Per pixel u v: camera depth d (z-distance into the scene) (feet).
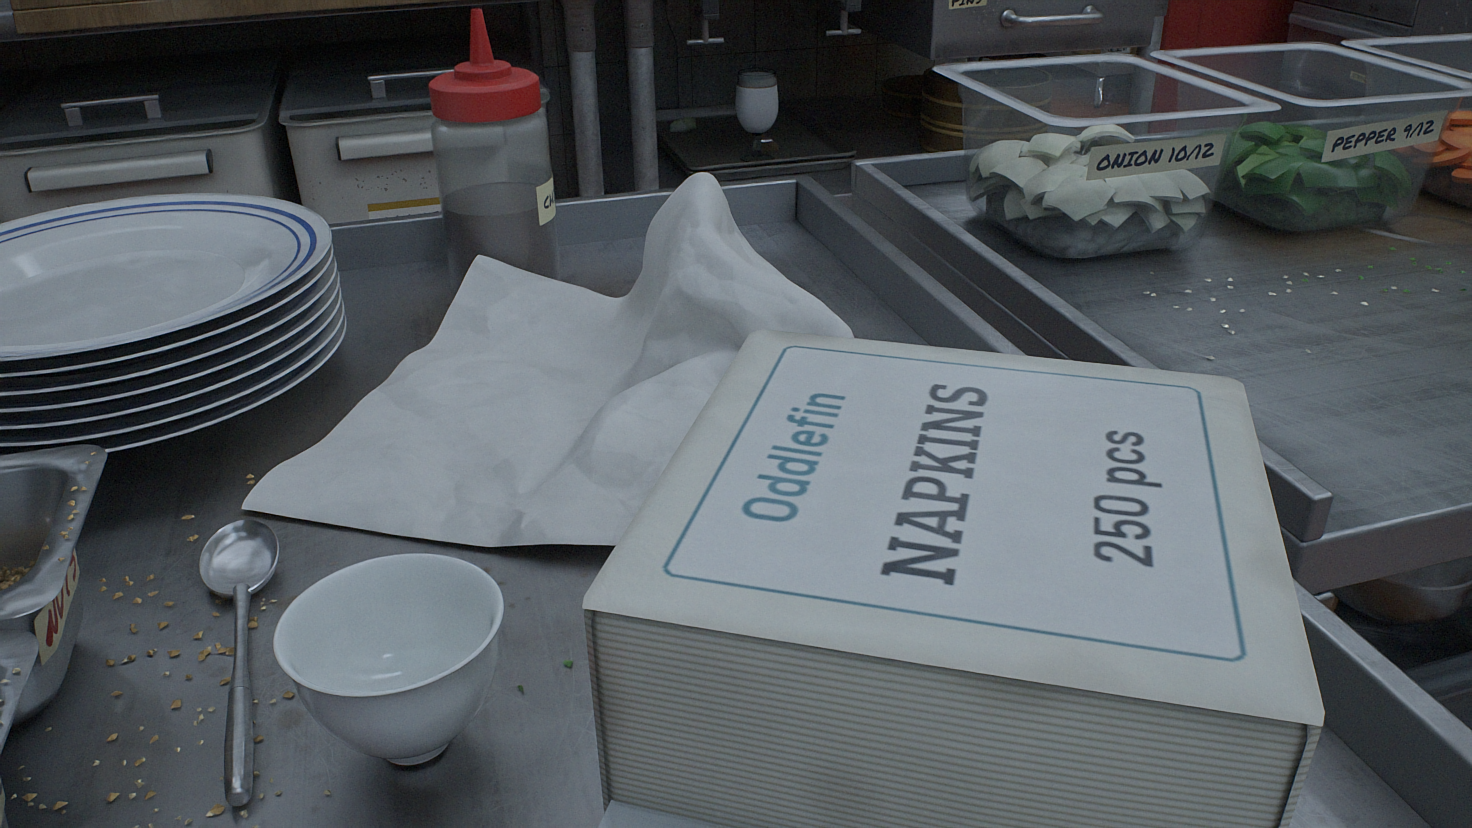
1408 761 1.130
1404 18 9.244
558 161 8.570
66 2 4.986
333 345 1.974
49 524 1.364
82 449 1.378
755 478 1.015
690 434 1.090
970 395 1.154
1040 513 0.962
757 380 1.182
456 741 1.237
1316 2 10.121
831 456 1.050
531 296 2.183
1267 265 2.370
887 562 0.900
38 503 1.356
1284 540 1.519
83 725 1.258
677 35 8.387
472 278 2.193
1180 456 1.038
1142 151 2.232
